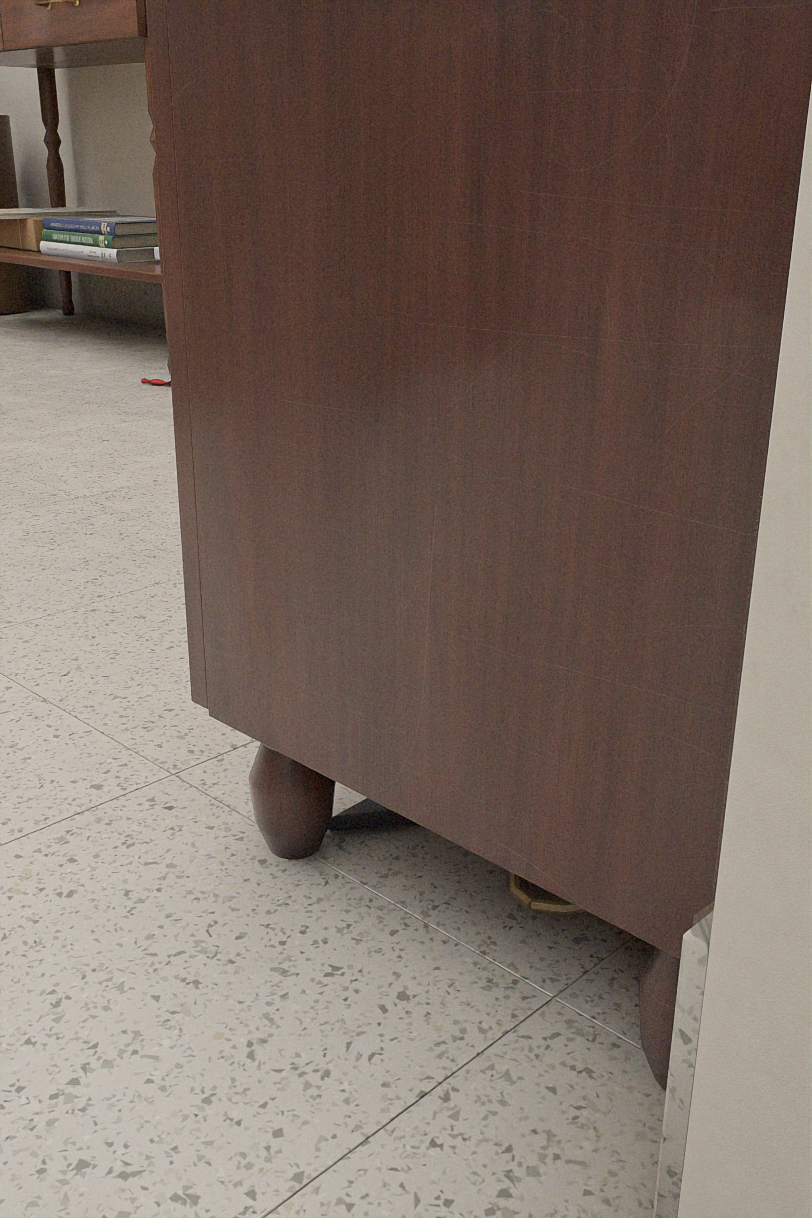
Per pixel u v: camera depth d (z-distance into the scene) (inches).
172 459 66.08
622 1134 20.96
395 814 30.30
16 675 38.92
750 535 16.92
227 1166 20.23
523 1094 21.83
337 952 25.65
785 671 14.16
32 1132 20.89
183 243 24.28
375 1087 21.96
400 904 27.30
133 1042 23.01
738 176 15.69
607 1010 23.99
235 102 22.12
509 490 19.86
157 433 72.05
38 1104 21.50
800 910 14.87
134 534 53.21
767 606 14.10
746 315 16.11
